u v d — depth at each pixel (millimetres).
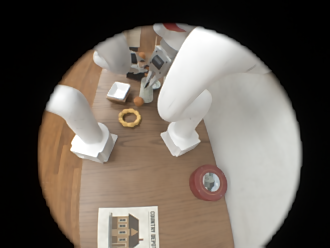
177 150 494
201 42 115
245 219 408
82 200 390
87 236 349
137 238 382
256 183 367
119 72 319
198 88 167
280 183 286
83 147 389
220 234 442
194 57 133
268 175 324
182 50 147
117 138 508
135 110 584
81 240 338
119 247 358
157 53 341
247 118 391
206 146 590
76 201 988
